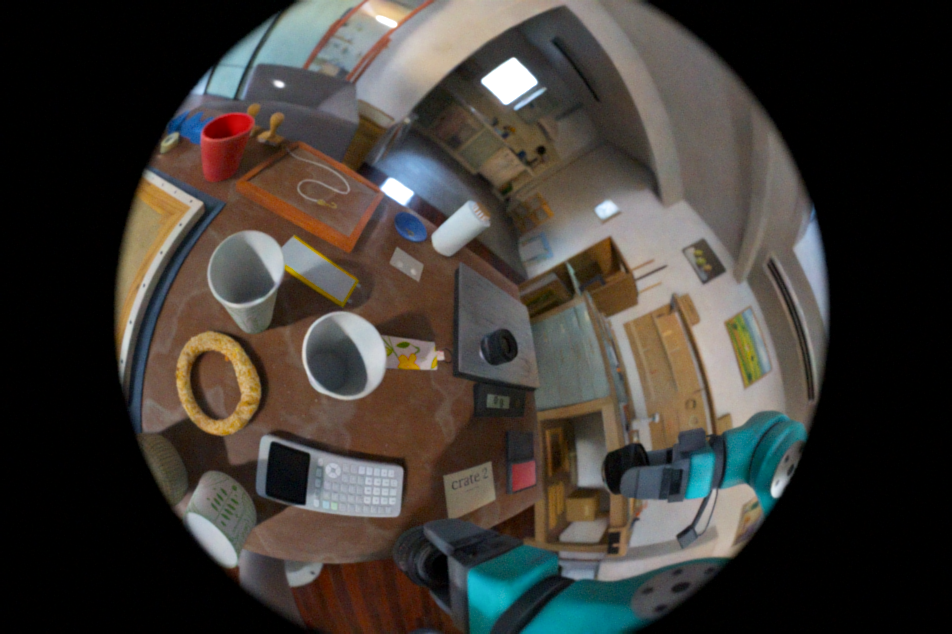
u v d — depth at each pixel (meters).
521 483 0.373
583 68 1.329
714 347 1.135
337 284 0.283
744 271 0.837
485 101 2.667
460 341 0.390
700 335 1.287
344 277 0.296
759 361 0.653
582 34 0.650
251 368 0.151
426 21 0.481
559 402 1.459
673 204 1.731
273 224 0.223
